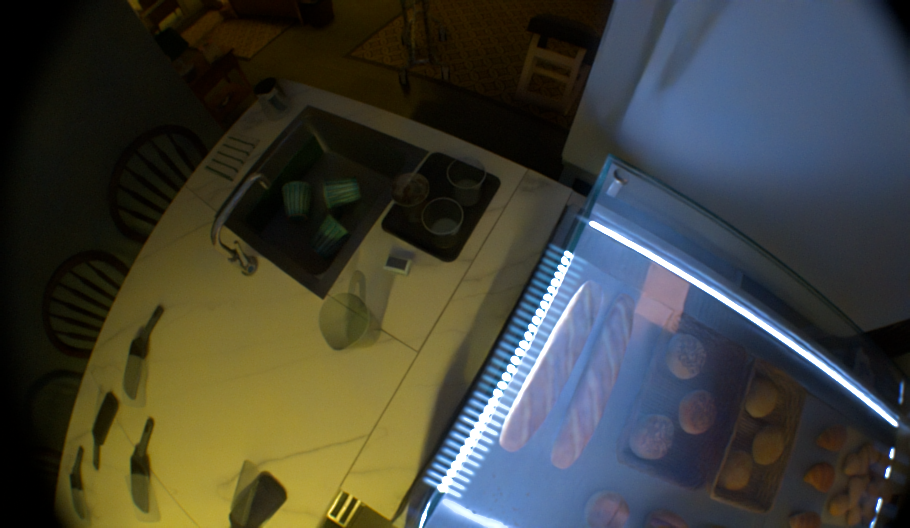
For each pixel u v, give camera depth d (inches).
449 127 78.12
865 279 18.40
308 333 25.35
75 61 24.11
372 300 26.43
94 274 45.98
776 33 11.26
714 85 16.93
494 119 79.24
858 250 17.29
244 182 22.36
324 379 24.14
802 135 15.00
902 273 14.39
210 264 27.22
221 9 104.17
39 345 31.96
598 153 29.01
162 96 47.37
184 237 28.23
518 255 27.91
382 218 28.94
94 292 46.91
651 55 17.95
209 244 27.96
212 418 22.28
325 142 37.84
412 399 23.88
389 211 28.52
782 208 20.77
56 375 37.04
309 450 22.10
